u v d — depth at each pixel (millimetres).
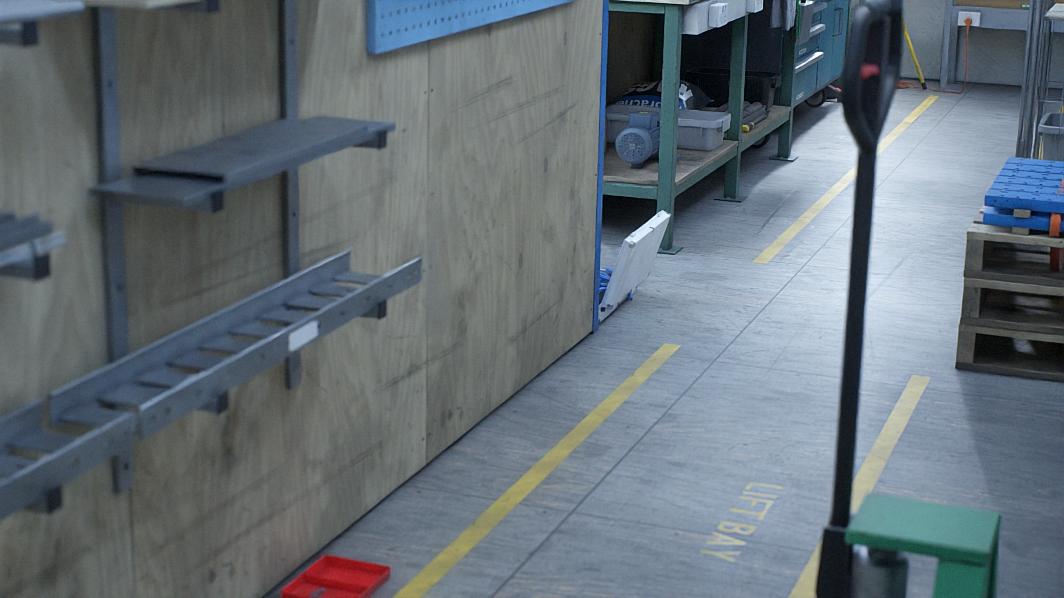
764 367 4892
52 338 2640
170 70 2862
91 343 2738
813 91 8677
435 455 4124
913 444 4316
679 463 4153
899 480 4078
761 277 5847
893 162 7861
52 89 2570
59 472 2376
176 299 2960
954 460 4214
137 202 2699
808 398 4640
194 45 2923
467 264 4178
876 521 2731
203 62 2956
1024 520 3861
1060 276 4795
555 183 4706
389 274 3318
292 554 3478
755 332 5222
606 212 6747
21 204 2532
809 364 4928
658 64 7969
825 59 8778
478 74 4108
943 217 6794
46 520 2678
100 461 2466
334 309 3111
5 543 2587
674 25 5950
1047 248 5202
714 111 7293
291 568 3481
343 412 3625
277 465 3375
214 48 2984
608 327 5239
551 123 4622
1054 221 4740
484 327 4330
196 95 2946
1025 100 6529
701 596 3449
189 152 2867
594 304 5149
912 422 4473
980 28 10182
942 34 10266
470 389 4289
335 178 3469
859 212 2643
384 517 3798
